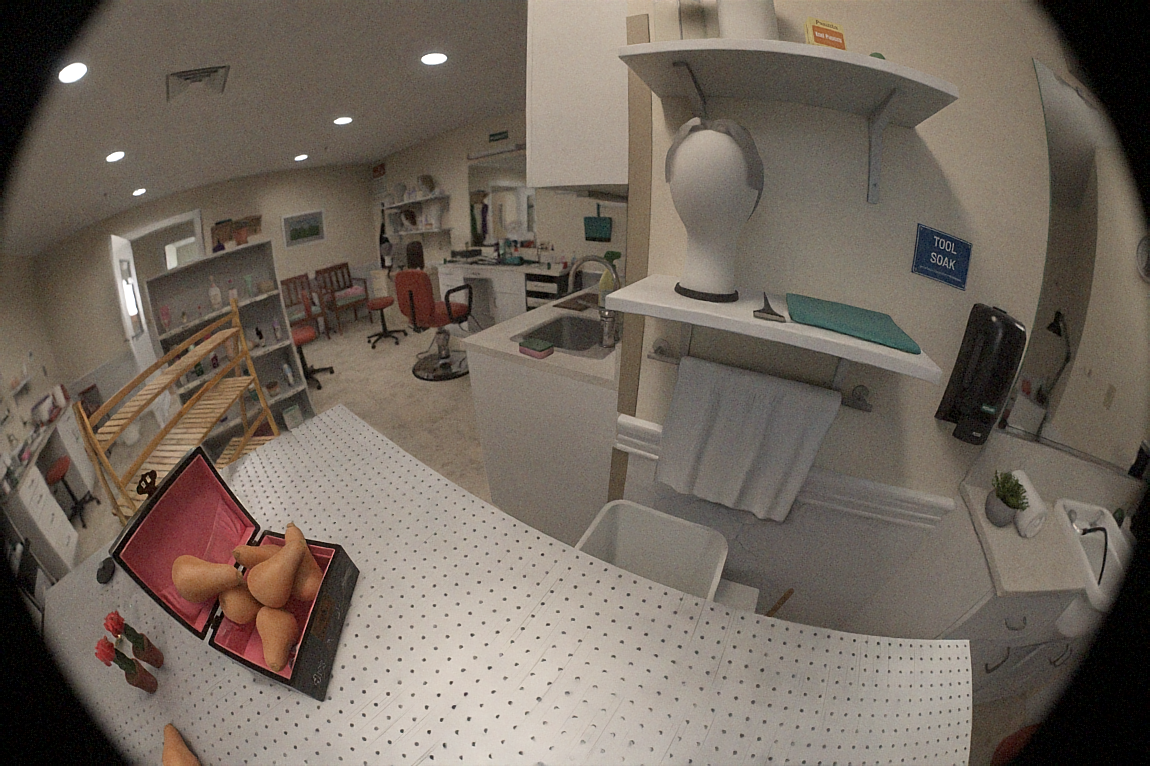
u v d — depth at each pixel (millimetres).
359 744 169
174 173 1307
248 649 216
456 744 206
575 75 631
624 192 959
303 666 209
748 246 596
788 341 398
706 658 312
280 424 1922
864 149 387
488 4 939
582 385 949
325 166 3502
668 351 773
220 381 998
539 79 676
